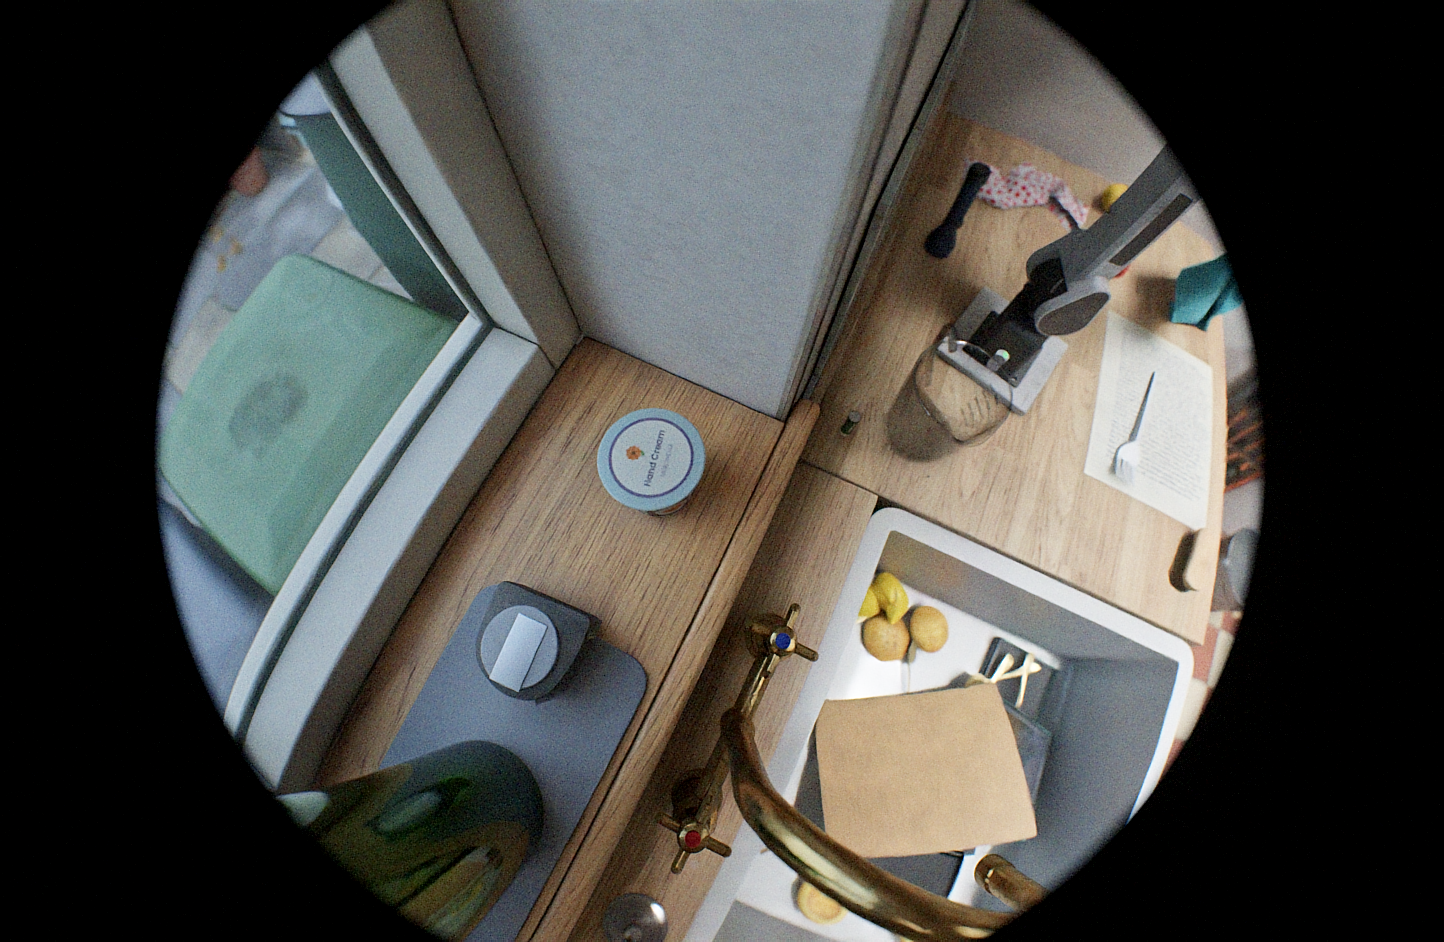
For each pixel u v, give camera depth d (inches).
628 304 13.85
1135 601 21.08
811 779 26.80
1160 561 21.70
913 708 27.04
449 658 13.22
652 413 13.14
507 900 11.03
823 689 20.51
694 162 8.32
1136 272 27.97
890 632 28.30
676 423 13.03
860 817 23.26
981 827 21.65
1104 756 22.29
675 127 7.81
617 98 7.73
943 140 31.77
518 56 7.65
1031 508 22.75
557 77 7.79
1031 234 28.80
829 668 20.81
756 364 13.53
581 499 14.96
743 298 11.19
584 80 7.64
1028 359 22.57
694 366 15.39
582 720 12.70
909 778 24.29
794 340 11.75
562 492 15.04
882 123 6.42
